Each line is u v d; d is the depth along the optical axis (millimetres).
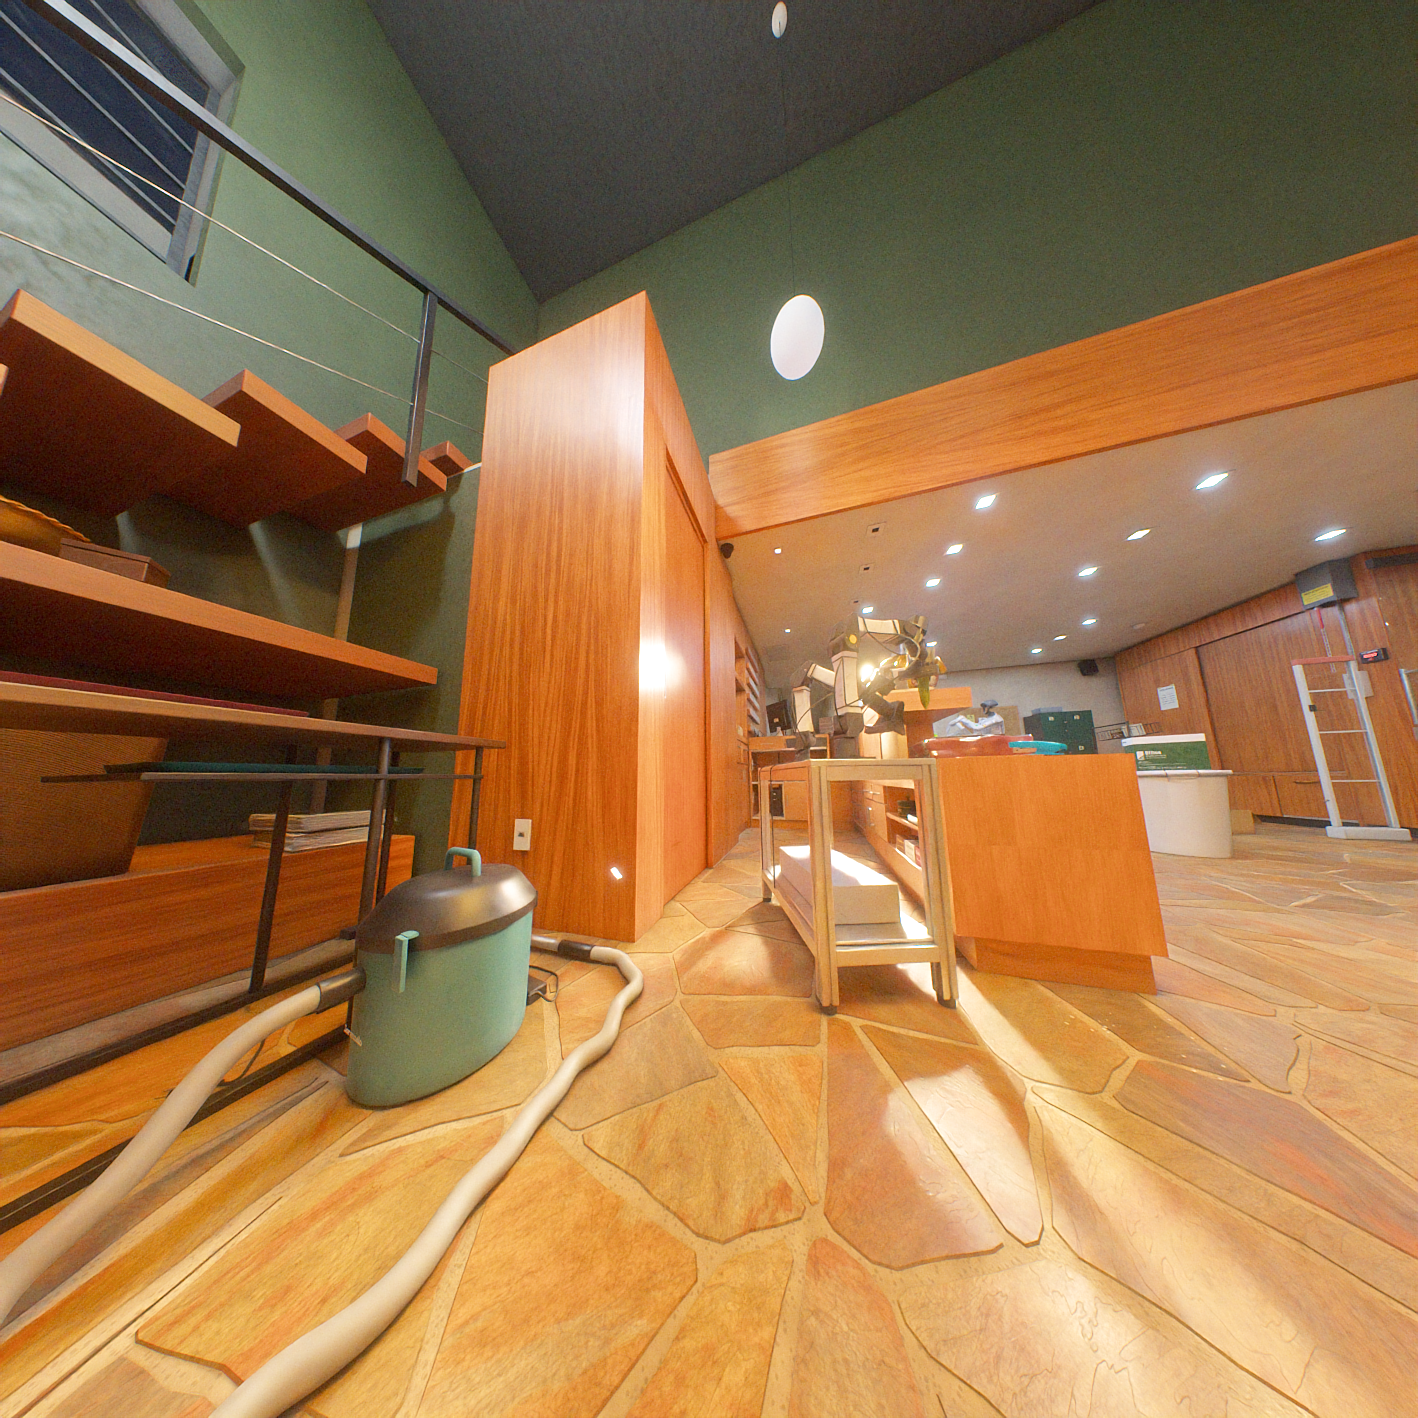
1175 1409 278
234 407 1024
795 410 2405
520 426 1548
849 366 2322
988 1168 449
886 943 790
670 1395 287
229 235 1518
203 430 916
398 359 2155
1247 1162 452
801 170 2641
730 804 2465
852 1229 391
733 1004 782
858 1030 699
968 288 2142
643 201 2811
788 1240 384
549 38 2188
